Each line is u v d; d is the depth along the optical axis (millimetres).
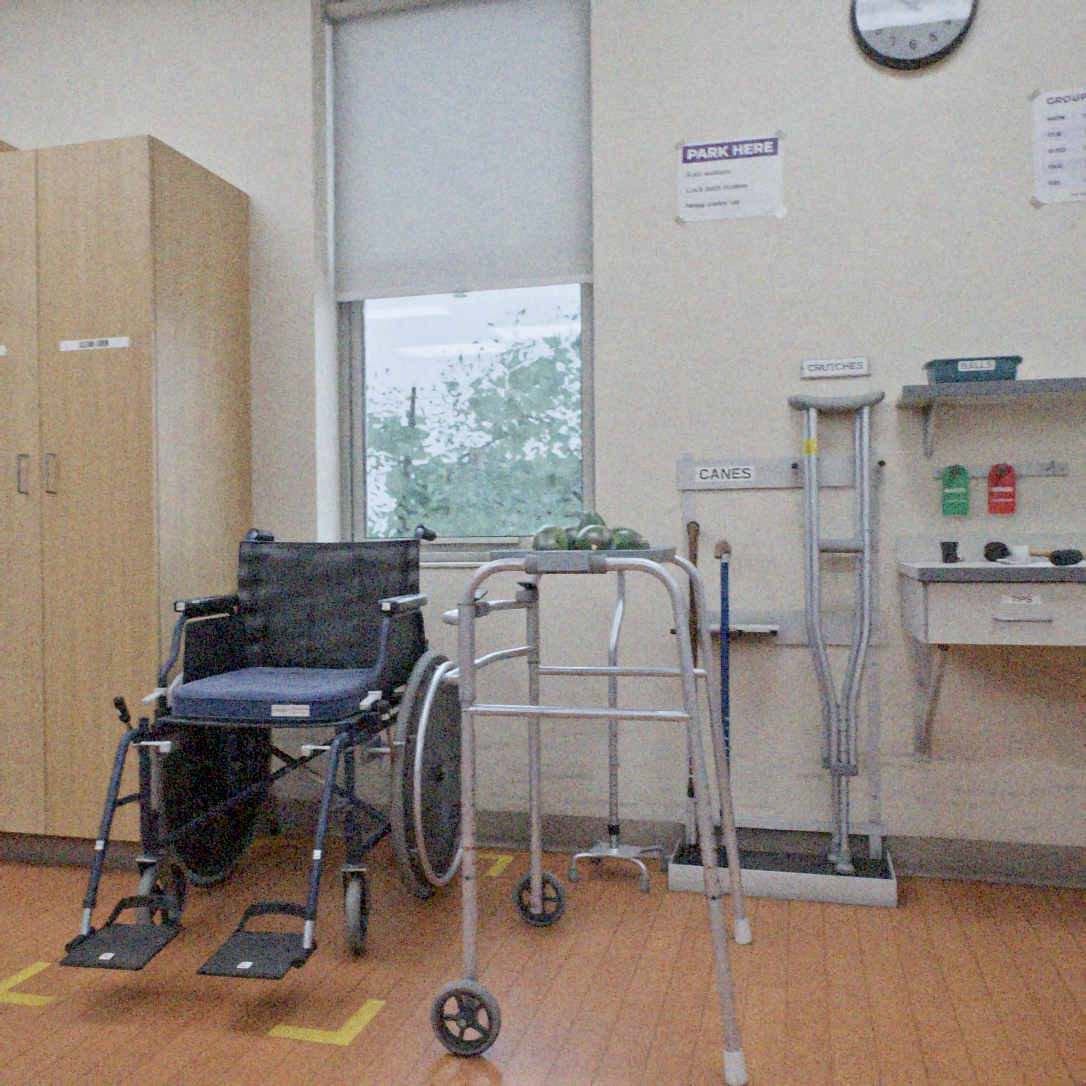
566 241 2908
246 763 2611
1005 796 2523
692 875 2474
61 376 2649
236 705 2155
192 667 2376
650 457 2740
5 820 2707
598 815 2787
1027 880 2506
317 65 3018
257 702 2145
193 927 2284
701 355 2703
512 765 2848
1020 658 2511
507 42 2947
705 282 2698
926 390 2380
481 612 1758
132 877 2629
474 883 1731
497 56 2955
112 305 2607
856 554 2565
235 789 2587
